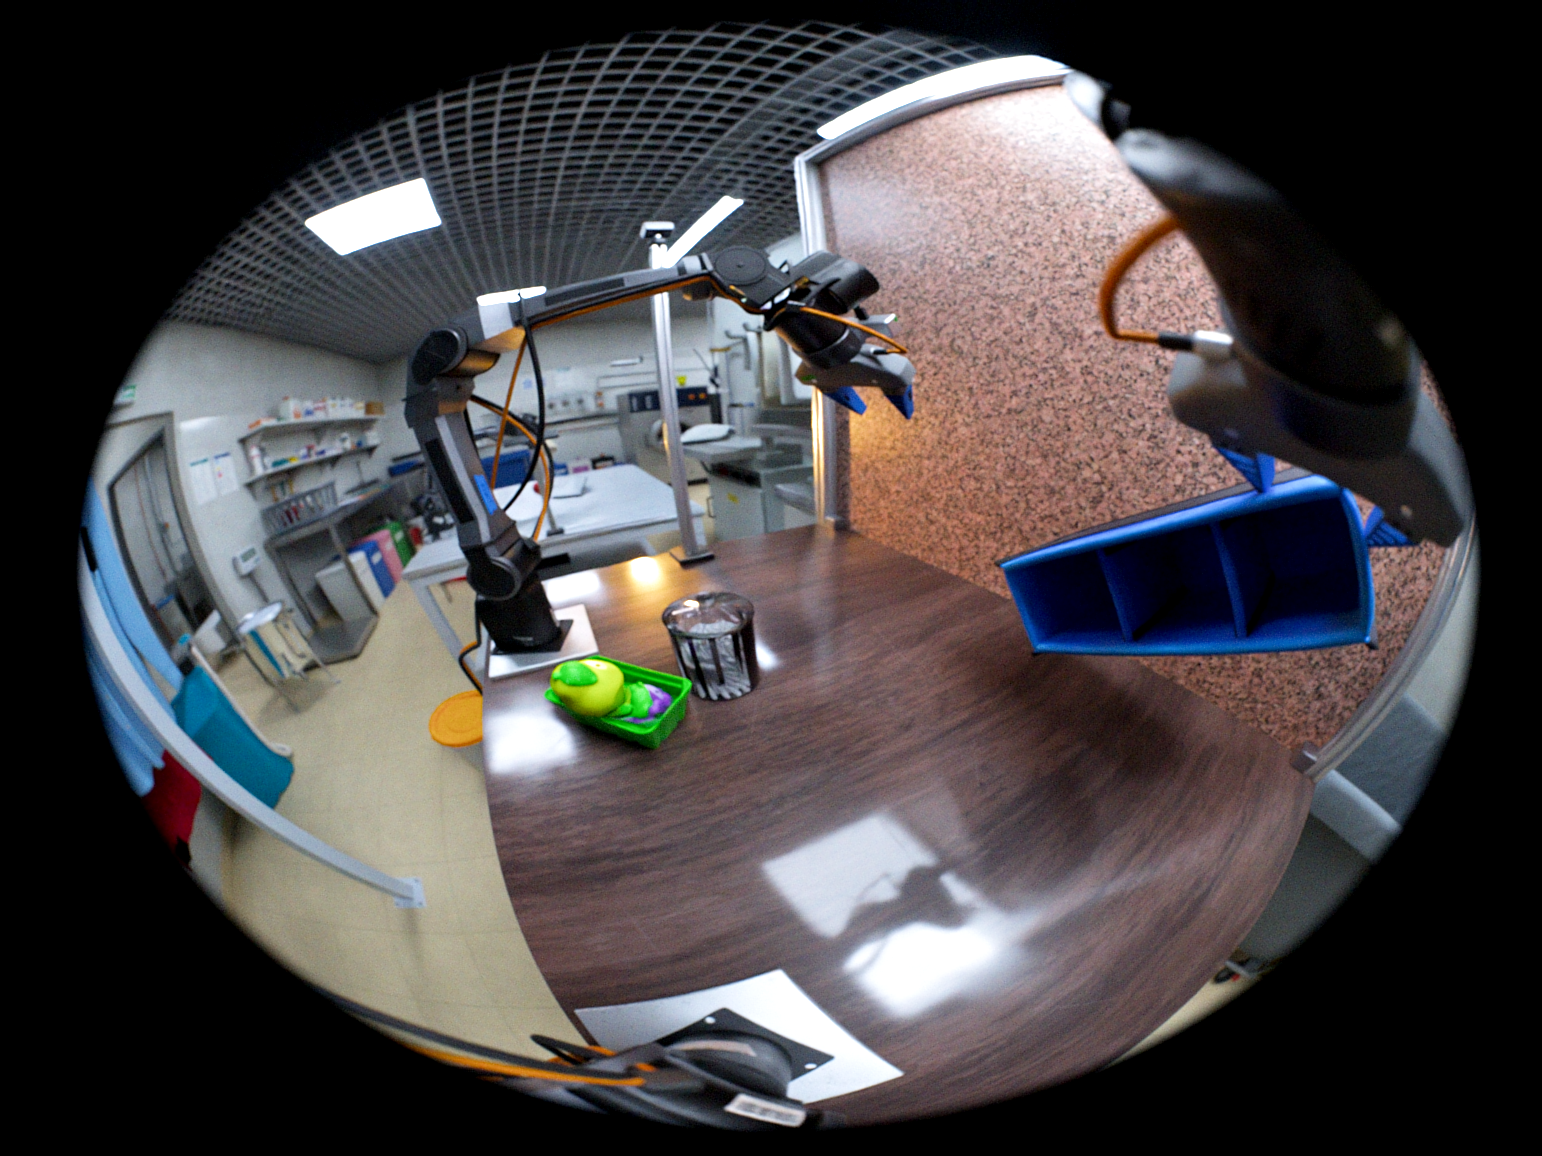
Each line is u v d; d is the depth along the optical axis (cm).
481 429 160.7
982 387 44.2
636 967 12.6
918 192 31.2
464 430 33.1
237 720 56.4
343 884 41.2
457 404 31.0
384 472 355.4
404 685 144.6
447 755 110.3
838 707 36.6
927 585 58.2
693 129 83.7
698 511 141.1
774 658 44.1
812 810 26.0
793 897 18.8
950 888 18.2
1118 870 15.6
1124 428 31.2
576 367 444.5
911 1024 7.5
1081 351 30.9
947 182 26.8
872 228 41.9
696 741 33.1
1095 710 31.9
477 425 412.7
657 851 22.3
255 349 78.9
